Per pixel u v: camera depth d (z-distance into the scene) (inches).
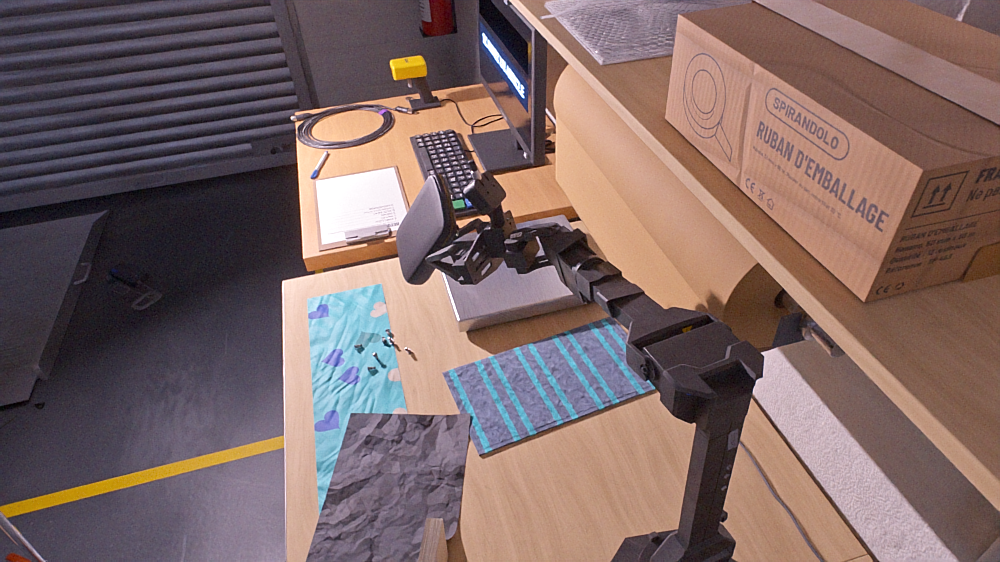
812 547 35.36
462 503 38.44
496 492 38.91
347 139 73.50
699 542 28.19
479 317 48.48
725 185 22.33
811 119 17.82
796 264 18.88
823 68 19.13
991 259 17.58
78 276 110.87
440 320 50.78
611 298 27.71
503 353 47.53
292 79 127.56
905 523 32.51
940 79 18.06
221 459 82.73
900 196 15.43
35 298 107.40
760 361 22.90
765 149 20.05
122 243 120.91
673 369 22.87
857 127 16.33
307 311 52.29
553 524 37.17
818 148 17.77
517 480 39.48
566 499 38.35
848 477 36.11
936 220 15.93
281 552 72.80
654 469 39.66
